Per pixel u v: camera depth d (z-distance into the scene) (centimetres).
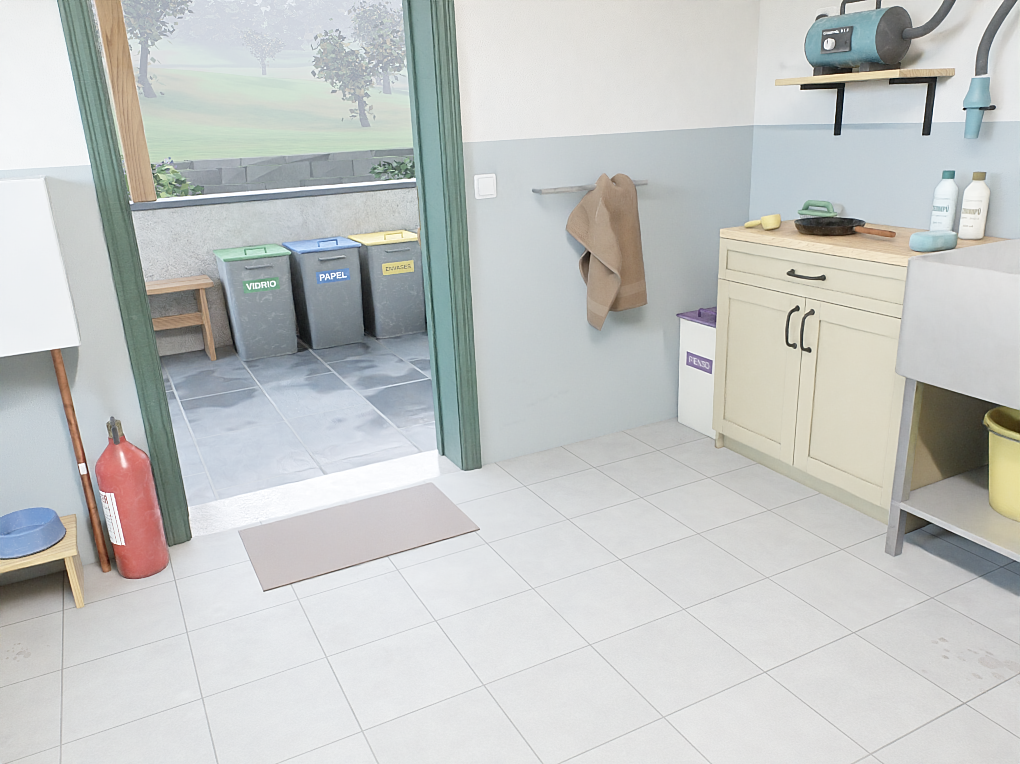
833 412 260.9
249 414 379.1
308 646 208.9
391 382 416.1
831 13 282.2
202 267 480.9
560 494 285.7
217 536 267.2
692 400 334.5
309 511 281.6
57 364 226.7
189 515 281.7
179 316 464.4
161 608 228.4
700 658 197.6
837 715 177.4
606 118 296.5
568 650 202.7
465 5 261.3
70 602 233.4
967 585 222.2
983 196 240.5
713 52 310.3
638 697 185.5
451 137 269.1
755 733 173.3
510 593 228.0
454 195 275.2
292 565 246.4
